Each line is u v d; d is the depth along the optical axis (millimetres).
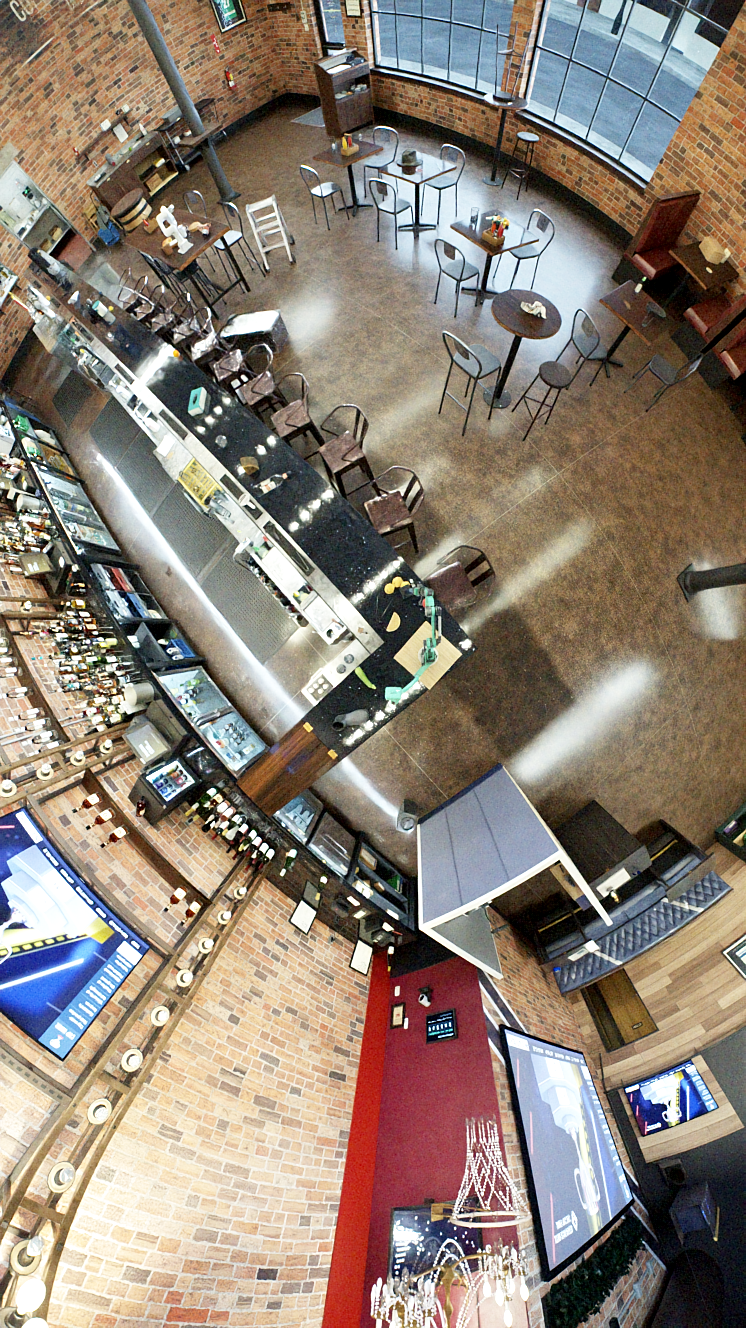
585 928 3048
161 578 2922
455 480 2431
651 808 3177
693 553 2270
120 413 2253
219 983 1481
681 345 1388
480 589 2716
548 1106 1111
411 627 1856
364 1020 2047
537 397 2036
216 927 1651
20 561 1447
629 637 2656
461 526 2562
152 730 1987
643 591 2498
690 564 2299
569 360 1816
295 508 1695
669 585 2428
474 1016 1773
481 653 2883
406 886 3533
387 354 2026
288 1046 1416
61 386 2008
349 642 2969
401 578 1778
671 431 1876
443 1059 1535
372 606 1841
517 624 2770
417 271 1573
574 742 3034
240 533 2049
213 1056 1037
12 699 1336
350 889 2539
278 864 2519
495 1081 1185
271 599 2902
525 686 2926
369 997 2314
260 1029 1399
